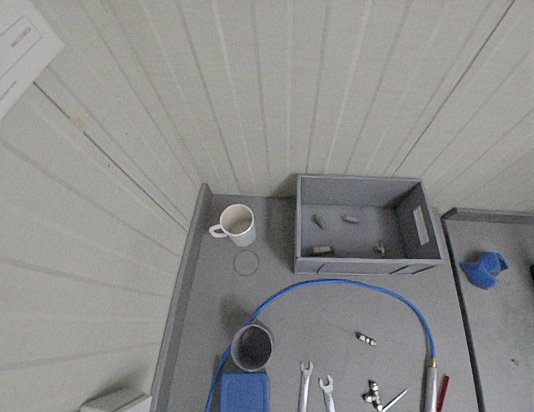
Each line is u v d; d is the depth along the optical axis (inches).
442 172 19.44
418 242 19.80
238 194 26.31
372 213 24.26
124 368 12.97
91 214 10.53
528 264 23.49
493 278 21.16
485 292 22.32
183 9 9.91
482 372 18.93
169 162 17.67
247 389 15.66
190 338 19.40
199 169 22.27
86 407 9.61
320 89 13.44
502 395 17.94
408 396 16.96
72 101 8.98
